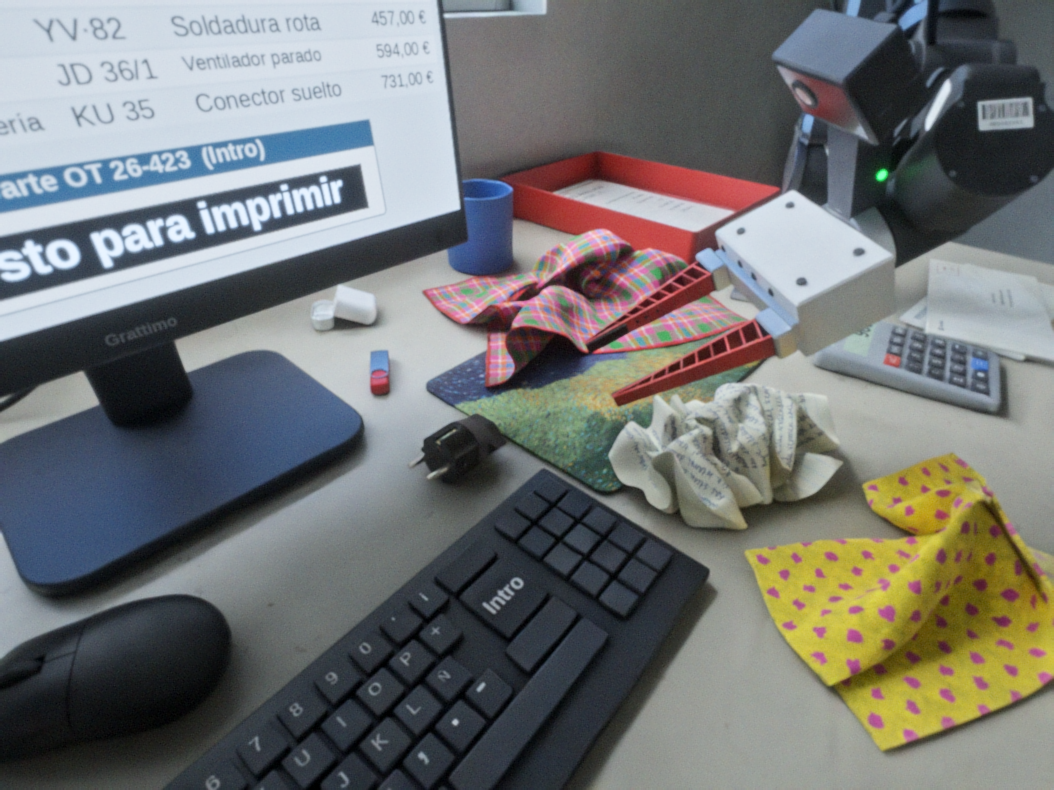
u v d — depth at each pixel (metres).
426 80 0.441
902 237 0.354
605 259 0.618
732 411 0.405
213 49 0.338
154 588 0.340
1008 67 0.300
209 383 0.488
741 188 0.883
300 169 0.396
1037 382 0.530
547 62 0.905
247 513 0.389
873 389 0.518
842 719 0.284
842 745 0.275
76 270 0.326
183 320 0.376
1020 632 0.319
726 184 0.896
